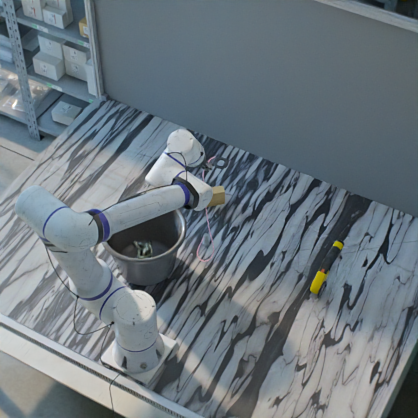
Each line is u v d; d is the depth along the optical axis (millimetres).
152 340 3159
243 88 3782
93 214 2669
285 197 3848
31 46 4916
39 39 4671
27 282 3528
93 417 3889
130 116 4213
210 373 3238
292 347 3316
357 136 3628
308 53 3465
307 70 3527
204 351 3304
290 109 3722
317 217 3767
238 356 3288
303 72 3545
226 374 3235
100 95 4277
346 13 3244
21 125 5205
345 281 3530
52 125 5028
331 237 3690
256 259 3608
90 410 3912
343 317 3410
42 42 4675
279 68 3597
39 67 4710
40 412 3906
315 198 3843
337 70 3447
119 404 3669
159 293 3490
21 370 4054
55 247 2799
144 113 4228
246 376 3229
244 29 3553
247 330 3369
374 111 3491
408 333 3359
